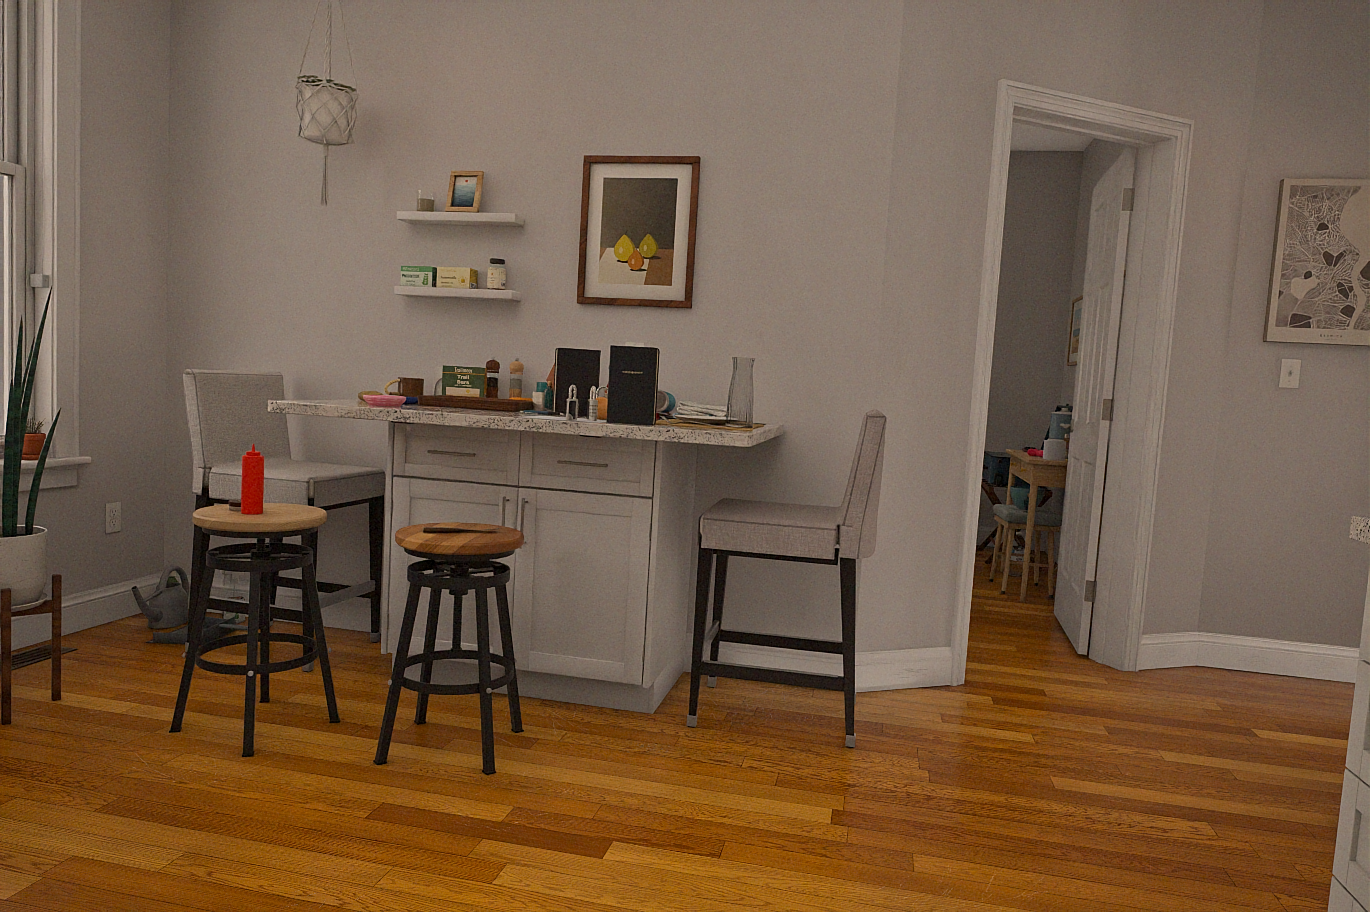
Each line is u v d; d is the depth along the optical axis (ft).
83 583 11.216
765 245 10.463
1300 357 12.053
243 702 9.173
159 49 11.740
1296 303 11.903
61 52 10.332
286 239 11.738
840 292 10.323
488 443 9.468
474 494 9.516
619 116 10.718
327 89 10.653
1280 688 11.714
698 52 10.475
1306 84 11.826
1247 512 12.312
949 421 10.726
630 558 9.205
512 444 9.388
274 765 7.795
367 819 6.965
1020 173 21.030
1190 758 9.167
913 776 8.340
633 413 8.474
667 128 10.609
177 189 12.023
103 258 11.147
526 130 10.968
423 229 11.332
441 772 7.850
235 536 7.977
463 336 11.316
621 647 9.313
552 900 6.037
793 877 6.496
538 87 10.900
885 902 6.246
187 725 8.525
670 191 10.612
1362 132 11.731
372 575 11.314
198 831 6.645
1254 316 12.134
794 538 8.835
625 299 10.771
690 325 10.709
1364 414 11.941
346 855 6.439
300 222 11.680
